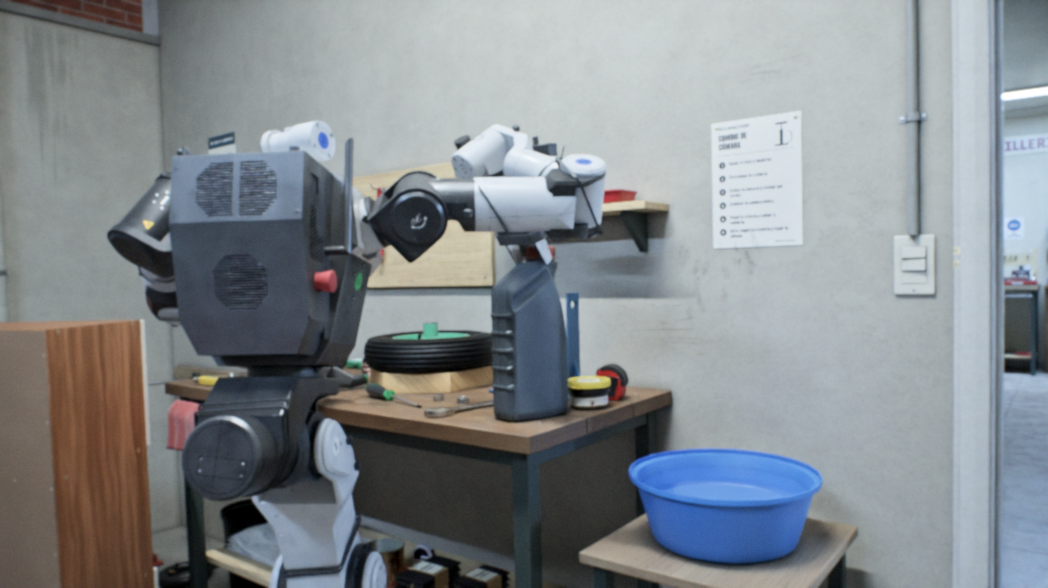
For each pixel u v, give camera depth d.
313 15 2.618
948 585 1.467
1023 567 2.681
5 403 1.667
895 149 1.488
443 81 2.246
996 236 1.426
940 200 1.443
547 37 2.001
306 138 1.195
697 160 1.753
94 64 3.096
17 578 1.684
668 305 1.819
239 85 2.928
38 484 1.664
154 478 3.310
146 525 1.977
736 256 1.706
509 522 2.171
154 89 3.302
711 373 1.758
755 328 1.687
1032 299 7.062
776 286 1.652
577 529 2.022
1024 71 6.036
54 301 2.979
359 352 2.552
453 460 2.300
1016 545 2.892
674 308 1.809
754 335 1.689
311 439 1.119
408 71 2.337
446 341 1.863
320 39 2.600
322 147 1.219
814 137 1.585
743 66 1.673
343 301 1.131
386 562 1.973
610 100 1.891
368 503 2.564
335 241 1.119
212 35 3.034
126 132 3.205
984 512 1.413
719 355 1.744
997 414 1.439
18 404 1.662
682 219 1.785
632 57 1.846
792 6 1.599
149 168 3.287
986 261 1.392
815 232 1.594
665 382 1.835
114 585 1.846
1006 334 7.768
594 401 1.579
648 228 1.842
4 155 2.833
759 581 1.268
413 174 1.208
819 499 1.616
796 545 1.393
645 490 1.389
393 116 2.389
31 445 1.662
